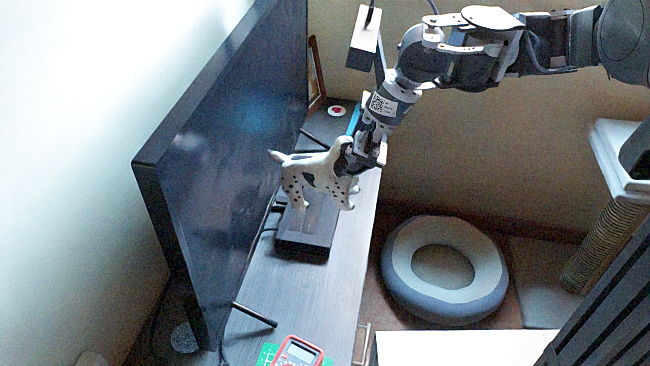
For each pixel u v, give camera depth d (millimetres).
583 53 506
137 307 833
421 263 1609
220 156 658
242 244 837
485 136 1481
